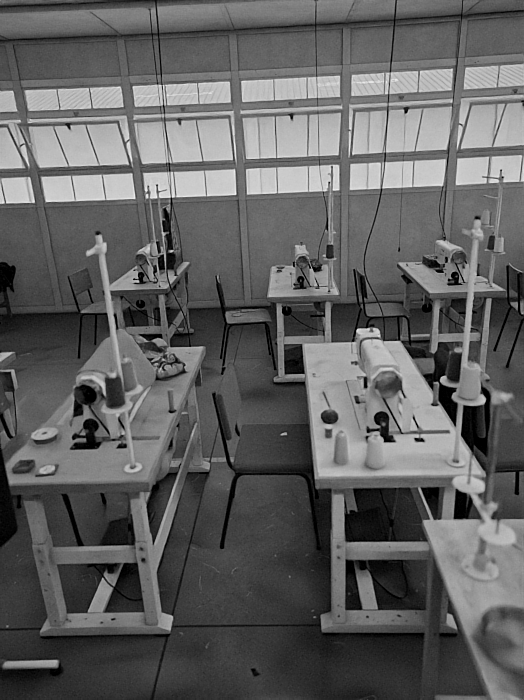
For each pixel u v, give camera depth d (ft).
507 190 20.021
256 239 20.918
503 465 7.615
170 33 18.569
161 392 8.023
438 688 6.074
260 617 7.074
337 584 6.524
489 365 14.851
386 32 18.410
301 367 15.297
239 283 21.540
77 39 18.728
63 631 6.887
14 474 6.065
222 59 18.838
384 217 20.482
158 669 6.435
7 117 19.687
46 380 15.202
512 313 19.347
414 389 7.741
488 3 16.907
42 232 21.046
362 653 6.516
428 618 4.832
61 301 22.014
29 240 21.224
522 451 7.858
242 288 21.606
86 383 6.361
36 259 21.474
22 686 6.331
